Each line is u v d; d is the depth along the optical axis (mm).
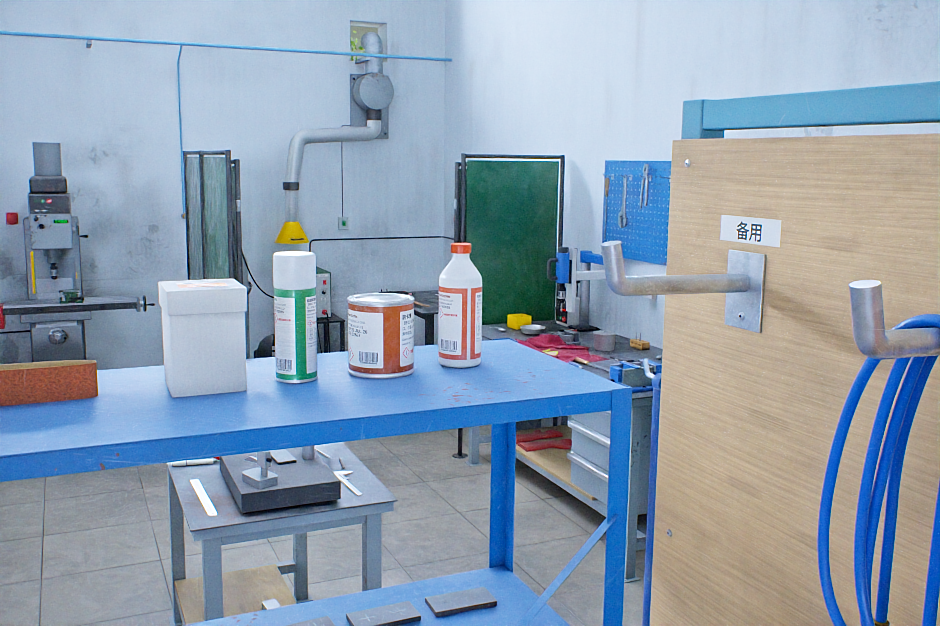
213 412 1234
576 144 5625
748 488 1072
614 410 1385
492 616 1631
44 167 5970
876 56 3543
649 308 5013
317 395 1329
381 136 7306
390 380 1424
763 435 1044
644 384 4001
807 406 979
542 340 4887
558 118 5810
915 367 750
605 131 5320
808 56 3862
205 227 5790
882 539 809
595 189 5453
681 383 1179
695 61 4542
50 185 5741
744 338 1064
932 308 831
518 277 5698
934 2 3298
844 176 916
